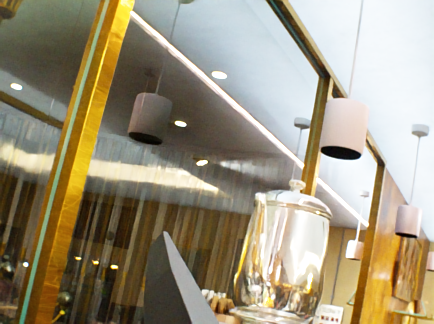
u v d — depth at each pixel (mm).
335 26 1801
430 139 2673
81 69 1000
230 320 987
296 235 675
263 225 665
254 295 663
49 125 4200
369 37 1818
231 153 3897
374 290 3403
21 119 4200
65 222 936
